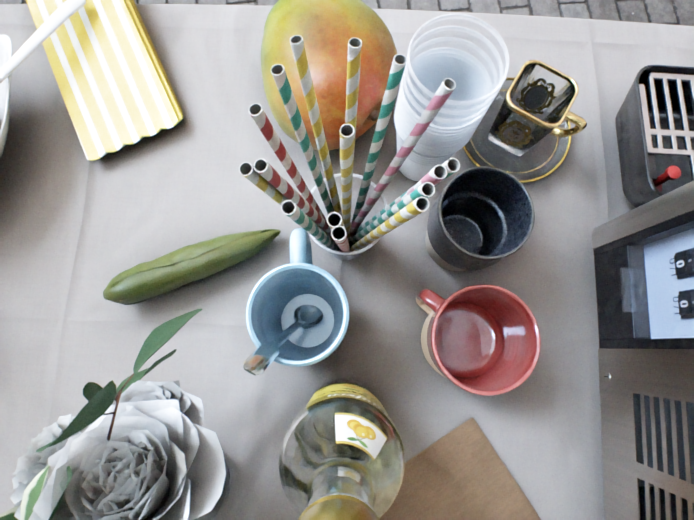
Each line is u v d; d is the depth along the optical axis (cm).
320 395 29.4
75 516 19.4
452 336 42.5
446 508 40.1
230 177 46.2
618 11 134.4
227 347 43.0
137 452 21.3
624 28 49.3
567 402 41.9
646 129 39.7
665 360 31.7
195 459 22.9
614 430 37.5
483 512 39.8
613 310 38.7
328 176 34.9
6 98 41.5
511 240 38.2
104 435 22.2
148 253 44.7
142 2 135.1
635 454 34.5
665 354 31.8
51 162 46.6
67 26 45.7
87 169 46.4
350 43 23.4
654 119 40.0
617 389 37.4
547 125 38.3
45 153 46.7
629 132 41.8
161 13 49.8
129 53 45.9
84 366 42.7
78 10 45.9
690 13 134.0
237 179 46.1
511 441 41.3
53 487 20.6
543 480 40.7
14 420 41.7
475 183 38.6
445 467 40.8
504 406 41.9
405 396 42.1
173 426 23.3
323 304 43.0
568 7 134.3
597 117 47.3
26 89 48.2
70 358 42.8
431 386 42.3
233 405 42.0
